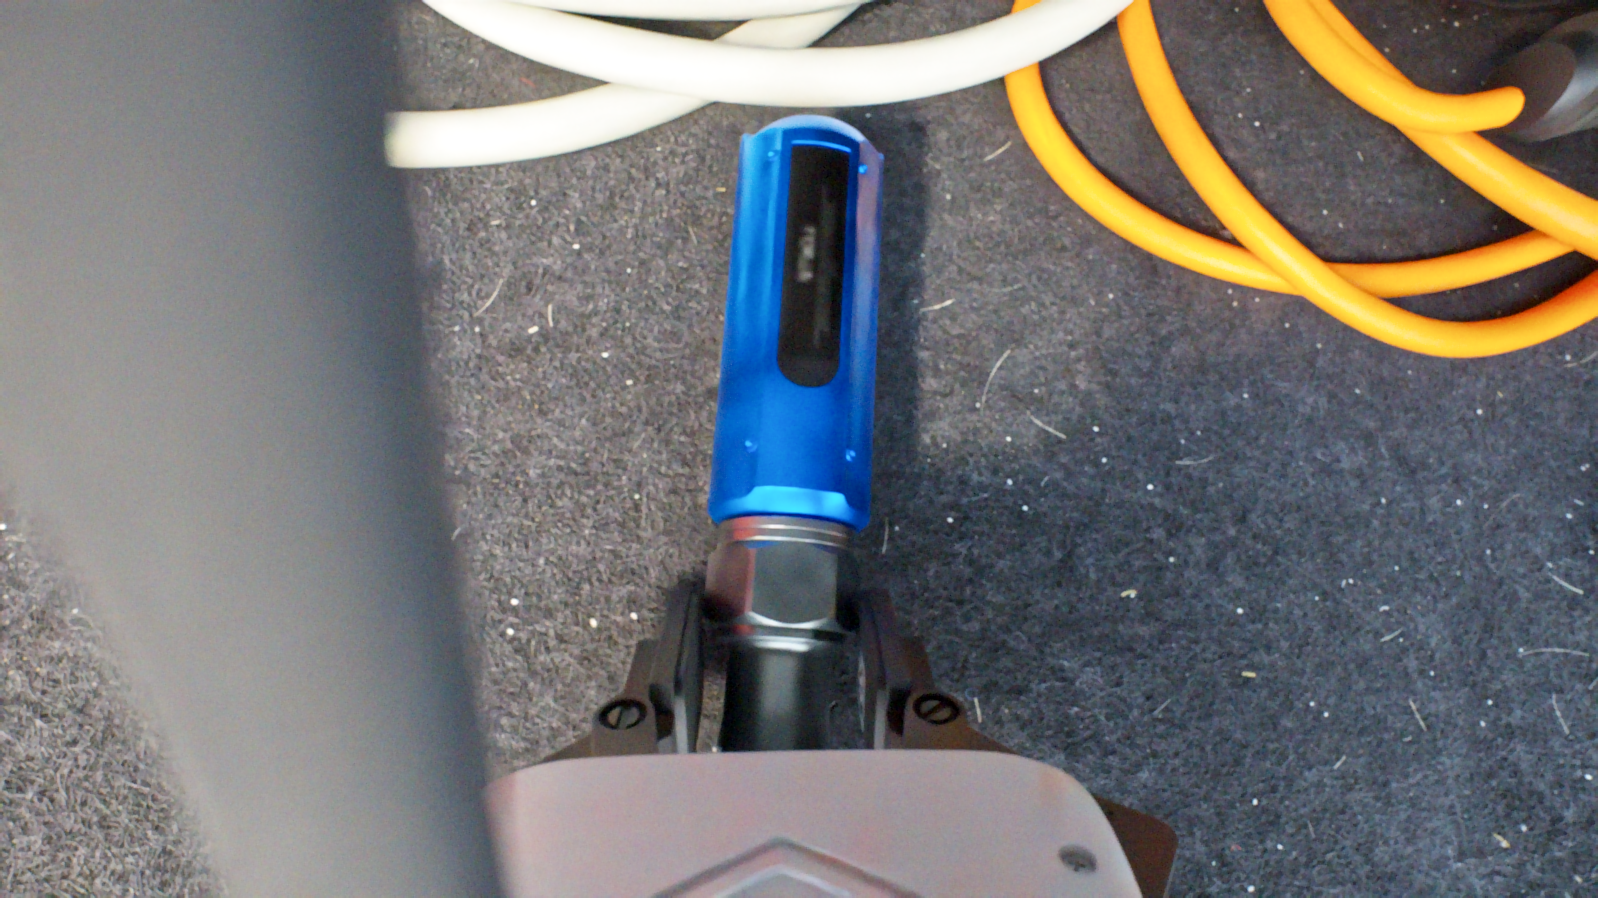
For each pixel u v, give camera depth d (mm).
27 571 213
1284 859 222
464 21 261
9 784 200
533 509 230
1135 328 267
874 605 197
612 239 258
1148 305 270
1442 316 281
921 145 279
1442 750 235
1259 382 265
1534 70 264
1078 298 268
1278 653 239
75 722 204
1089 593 239
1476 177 274
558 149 257
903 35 293
